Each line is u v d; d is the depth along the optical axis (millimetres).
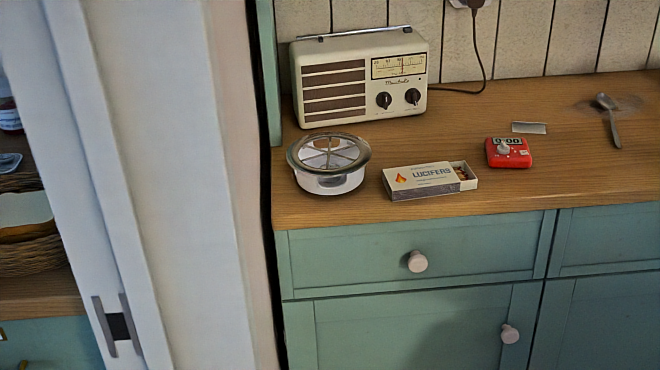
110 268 633
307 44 1198
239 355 714
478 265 1122
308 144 1115
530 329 1215
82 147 557
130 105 539
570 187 1052
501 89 1355
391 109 1243
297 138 1220
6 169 1158
